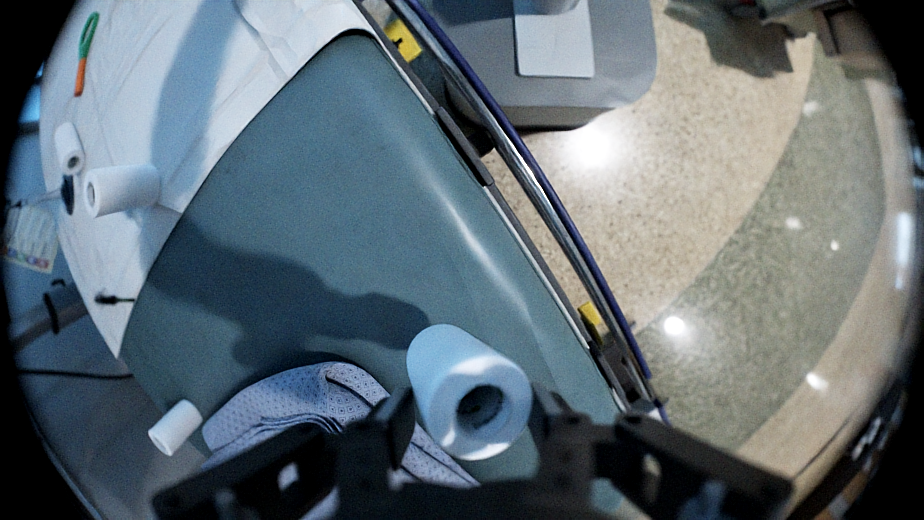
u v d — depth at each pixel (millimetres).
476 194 230
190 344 258
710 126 761
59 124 174
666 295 925
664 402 1018
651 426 68
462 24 472
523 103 511
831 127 689
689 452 52
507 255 233
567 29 458
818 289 905
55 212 214
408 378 253
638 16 447
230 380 268
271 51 176
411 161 204
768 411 1120
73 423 324
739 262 884
